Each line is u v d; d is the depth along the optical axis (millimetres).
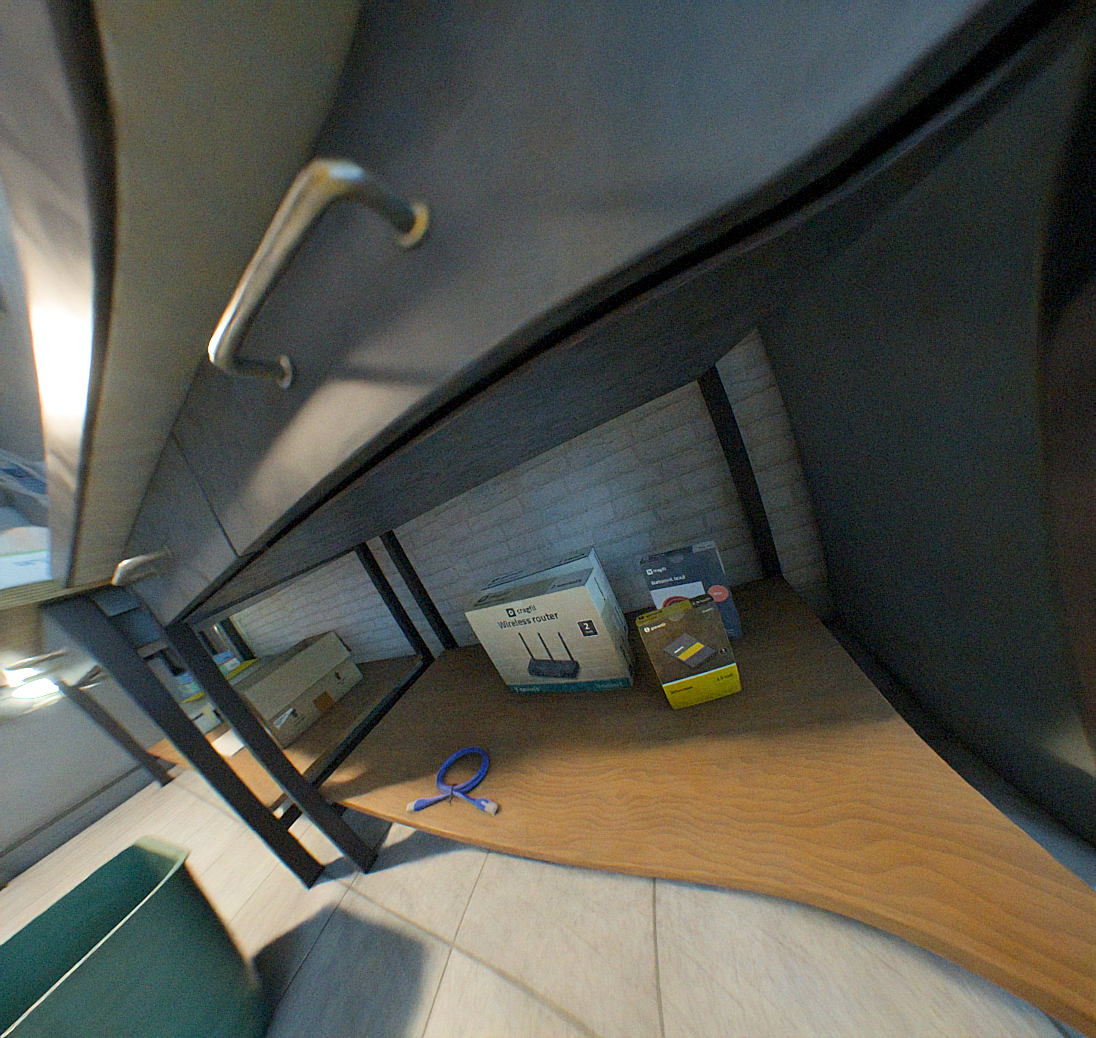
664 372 265
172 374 149
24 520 2856
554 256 81
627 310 97
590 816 292
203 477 185
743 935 265
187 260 106
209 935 334
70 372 134
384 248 95
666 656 358
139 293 109
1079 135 65
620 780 319
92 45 72
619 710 419
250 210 101
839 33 53
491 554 829
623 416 615
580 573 466
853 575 462
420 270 94
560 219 77
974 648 258
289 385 128
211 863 643
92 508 222
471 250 87
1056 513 81
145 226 94
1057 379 73
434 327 99
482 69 70
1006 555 206
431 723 571
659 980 263
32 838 1065
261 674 834
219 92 79
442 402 120
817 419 416
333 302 108
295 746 672
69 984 281
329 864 520
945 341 194
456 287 93
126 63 74
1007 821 175
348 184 66
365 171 68
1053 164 144
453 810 361
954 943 152
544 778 361
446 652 873
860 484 366
